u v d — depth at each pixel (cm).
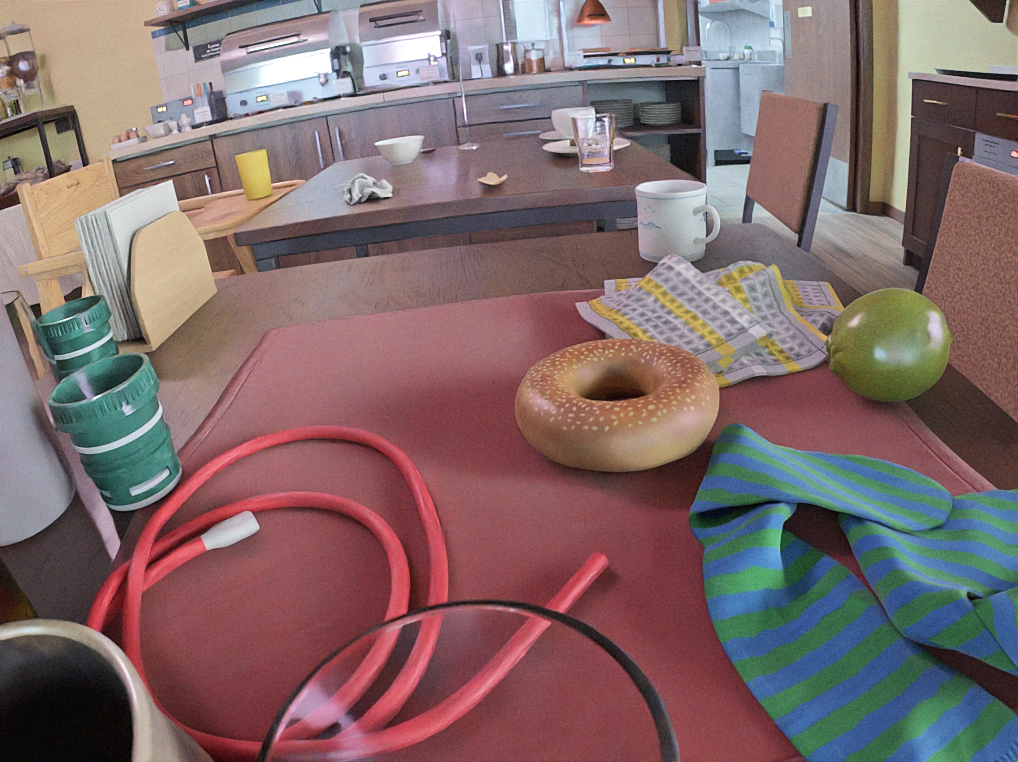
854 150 336.4
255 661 21.8
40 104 309.5
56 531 29.7
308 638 22.7
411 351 44.8
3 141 318.0
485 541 26.8
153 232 51.8
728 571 21.5
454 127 267.0
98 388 31.5
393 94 256.9
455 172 113.4
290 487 31.6
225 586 25.5
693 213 53.6
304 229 91.8
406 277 60.1
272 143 268.0
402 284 58.4
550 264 59.0
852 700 17.2
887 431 30.0
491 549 26.3
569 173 101.0
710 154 496.2
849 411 32.1
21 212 267.2
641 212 55.6
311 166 273.7
